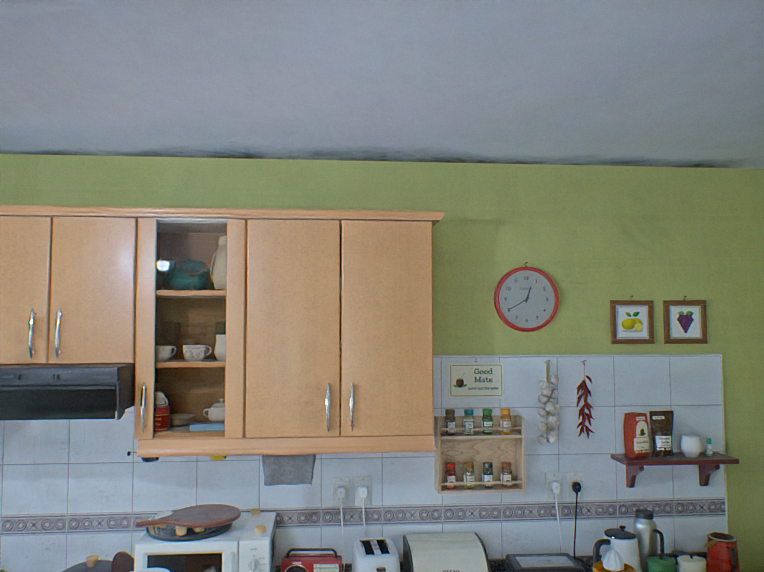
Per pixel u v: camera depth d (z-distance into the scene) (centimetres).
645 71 180.0
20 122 224.2
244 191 272.2
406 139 245.5
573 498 274.8
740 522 281.7
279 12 145.8
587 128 232.1
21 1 140.6
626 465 263.1
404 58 171.0
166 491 261.8
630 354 281.4
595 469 277.0
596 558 244.8
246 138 243.8
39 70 178.6
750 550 281.4
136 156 269.0
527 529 273.1
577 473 275.6
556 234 282.4
